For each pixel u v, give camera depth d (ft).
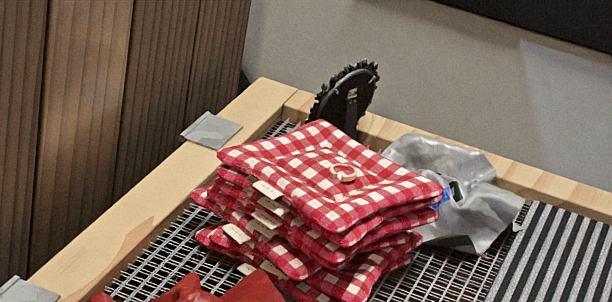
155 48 3.812
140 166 4.001
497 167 4.095
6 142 3.114
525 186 4.021
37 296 3.064
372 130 4.173
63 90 3.319
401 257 3.535
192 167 3.756
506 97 4.869
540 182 4.055
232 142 3.934
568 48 4.701
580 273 3.673
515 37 4.761
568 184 4.076
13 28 2.969
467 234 3.693
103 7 3.387
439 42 4.883
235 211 3.432
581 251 3.785
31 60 3.102
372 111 5.107
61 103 3.332
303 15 5.055
